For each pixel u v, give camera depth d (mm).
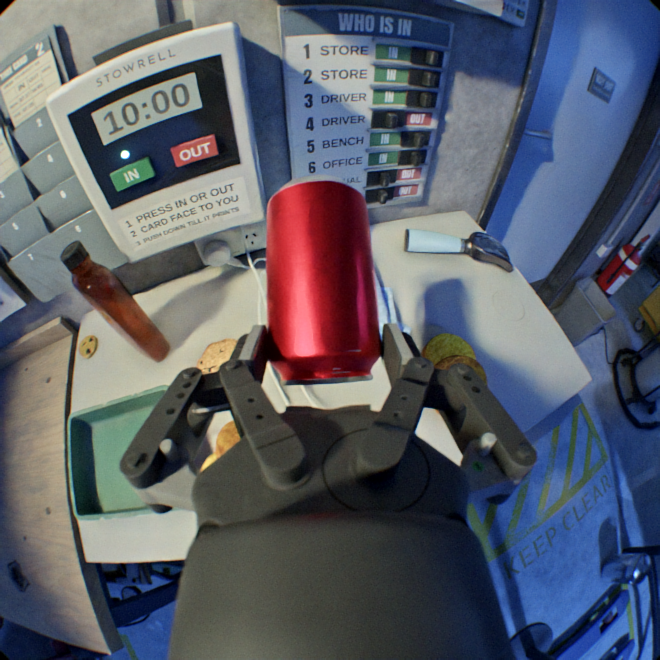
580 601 647
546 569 807
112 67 121
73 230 266
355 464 79
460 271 482
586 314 1225
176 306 443
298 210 150
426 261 493
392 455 73
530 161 622
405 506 67
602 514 891
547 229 953
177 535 266
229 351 391
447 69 301
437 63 281
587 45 272
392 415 90
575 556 806
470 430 101
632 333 1487
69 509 272
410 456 82
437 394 121
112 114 156
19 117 131
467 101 356
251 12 182
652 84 305
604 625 467
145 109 169
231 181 271
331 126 346
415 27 230
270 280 159
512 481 76
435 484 72
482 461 85
